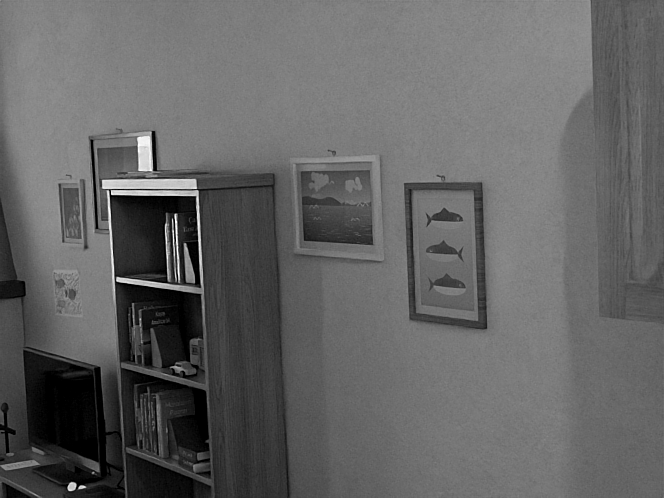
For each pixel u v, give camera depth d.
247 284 3.939
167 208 4.477
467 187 3.217
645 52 2.313
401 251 3.490
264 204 3.965
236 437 3.939
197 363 4.225
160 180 3.994
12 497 5.080
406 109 3.419
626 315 2.404
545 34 2.966
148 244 4.438
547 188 3.004
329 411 3.852
